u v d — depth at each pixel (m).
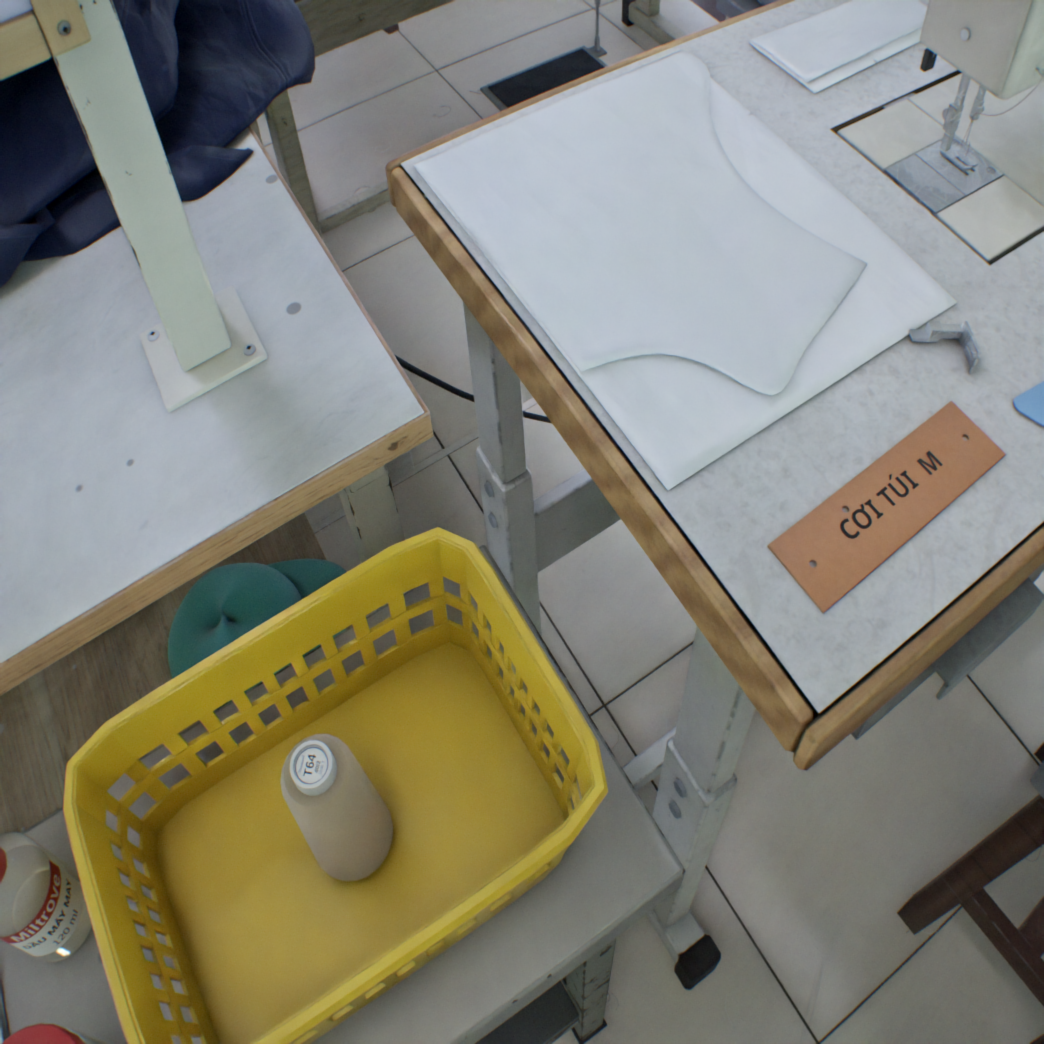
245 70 0.813
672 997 1.089
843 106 0.764
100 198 0.718
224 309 0.647
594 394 0.593
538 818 0.582
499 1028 0.933
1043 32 0.580
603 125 0.744
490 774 0.598
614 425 0.581
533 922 0.550
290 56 0.839
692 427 0.575
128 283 0.677
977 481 0.549
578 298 0.633
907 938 1.109
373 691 0.632
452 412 1.593
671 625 1.361
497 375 0.810
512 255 0.659
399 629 0.618
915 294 0.634
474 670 0.638
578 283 0.641
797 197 0.694
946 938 1.105
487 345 0.787
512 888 0.516
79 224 0.705
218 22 0.851
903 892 1.140
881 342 0.609
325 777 0.478
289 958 0.539
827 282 0.638
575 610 1.381
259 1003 0.525
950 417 0.574
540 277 0.646
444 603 0.622
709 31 0.836
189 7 0.862
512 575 1.041
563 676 0.638
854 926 1.121
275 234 0.696
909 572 0.517
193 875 0.567
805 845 1.180
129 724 0.522
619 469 0.564
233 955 0.540
